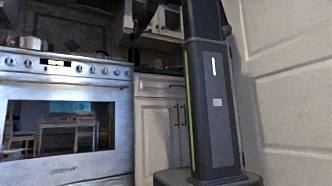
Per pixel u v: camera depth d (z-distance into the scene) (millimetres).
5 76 854
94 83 1027
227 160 780
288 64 1062
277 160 1091
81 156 990
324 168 900
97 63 1132
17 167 864
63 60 1046
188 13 897
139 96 1248
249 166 1254
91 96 1072
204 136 764
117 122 1113
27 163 882
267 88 1168
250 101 1272
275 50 1133
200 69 824
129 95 1181
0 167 839
